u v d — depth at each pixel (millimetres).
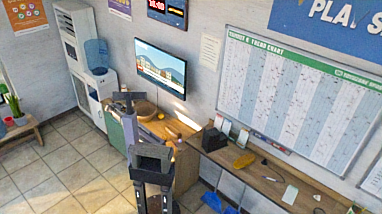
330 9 1560
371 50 1509
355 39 1538
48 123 4101
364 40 1511
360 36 1516
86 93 3870
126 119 2032
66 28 3522
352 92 1664
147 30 2796
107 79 3489
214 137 2338
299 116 1995
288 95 1981
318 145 1991
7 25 3135
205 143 2405
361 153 1811
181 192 3165
